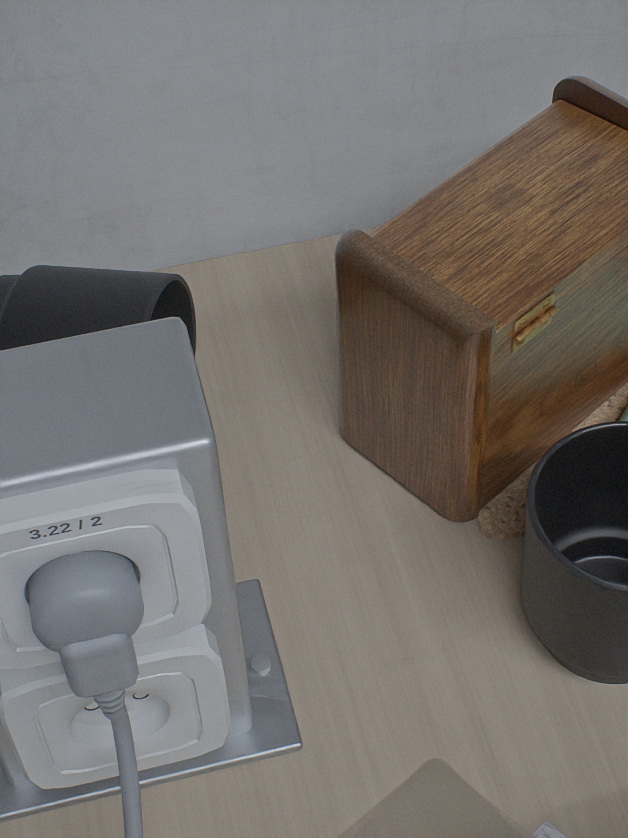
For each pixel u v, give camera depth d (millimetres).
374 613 660
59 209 771
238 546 685
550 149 669
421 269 622
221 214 801
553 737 619
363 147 790
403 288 605
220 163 774
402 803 602
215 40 716
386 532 688
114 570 479
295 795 606
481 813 598
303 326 773
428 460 667
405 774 610
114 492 465
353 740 621
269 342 767
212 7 701
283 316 778
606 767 610
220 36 715
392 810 600
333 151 787
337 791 606
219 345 766
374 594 667
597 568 663
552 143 672
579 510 647
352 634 654
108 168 759
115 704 517
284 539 687
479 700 631
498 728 622
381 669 642
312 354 761
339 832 595
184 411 477
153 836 596
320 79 749
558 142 672
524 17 751
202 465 476
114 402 481
